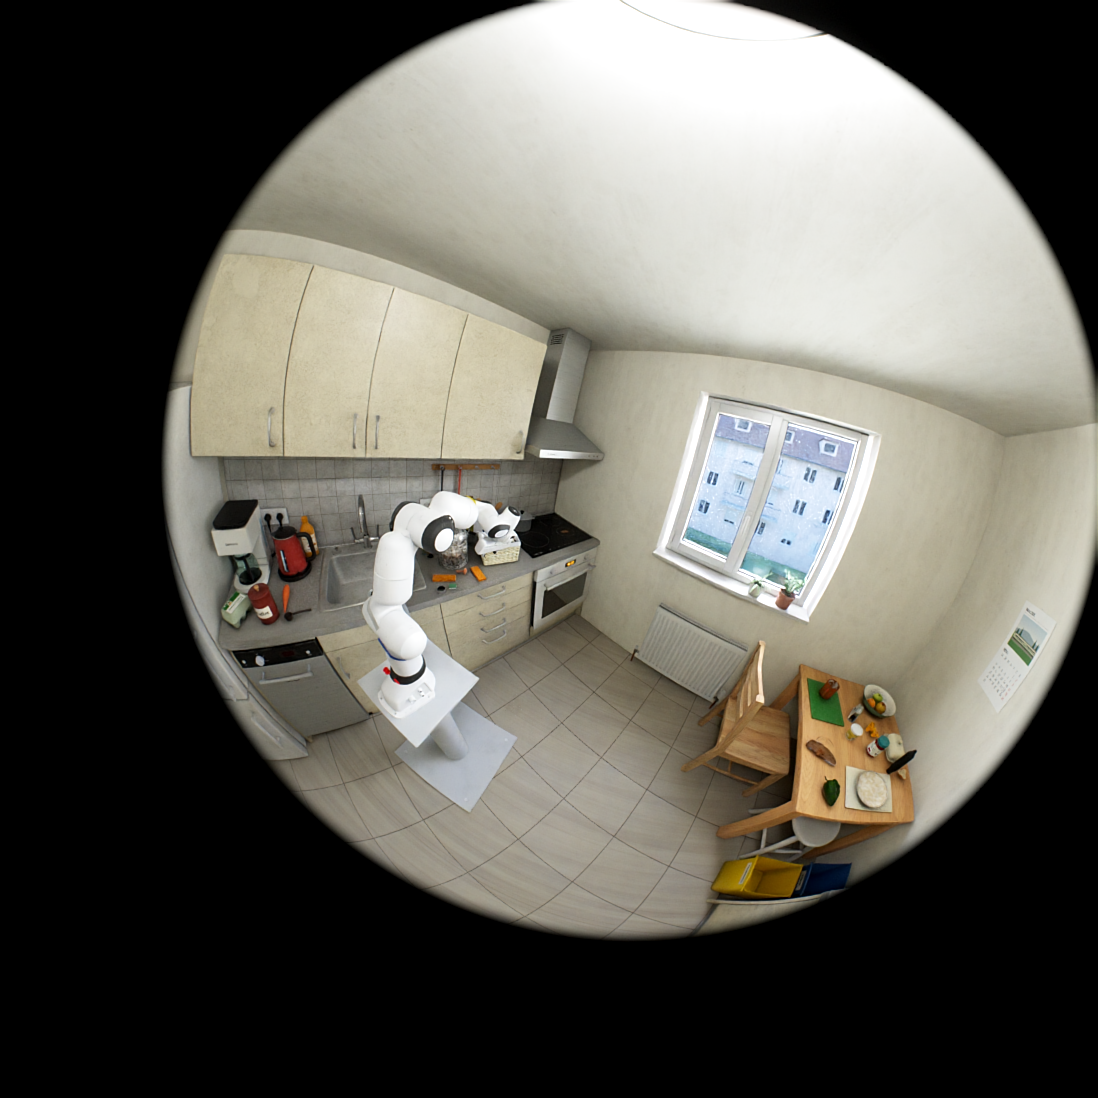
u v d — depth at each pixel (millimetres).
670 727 1068
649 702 1251
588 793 582
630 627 1689
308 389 380
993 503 428
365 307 465
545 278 838
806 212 280
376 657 541
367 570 785
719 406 1405
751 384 1227
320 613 376
